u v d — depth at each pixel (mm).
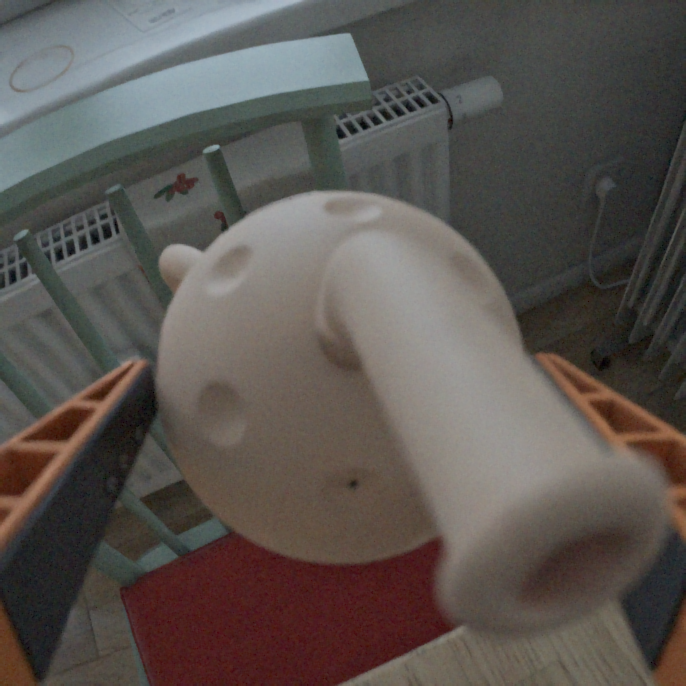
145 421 113
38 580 68
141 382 111
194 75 368
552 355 118
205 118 340
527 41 727
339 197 111
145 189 618
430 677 266
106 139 336
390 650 513
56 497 74
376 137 627
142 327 699
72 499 79
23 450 83
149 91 363
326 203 109
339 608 541
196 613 553
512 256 1095
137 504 549
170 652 536
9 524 65
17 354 644
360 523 98
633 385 1124
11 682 60
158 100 354
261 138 634
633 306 1058
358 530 99
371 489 96
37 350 659
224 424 98
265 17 527
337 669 510
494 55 726
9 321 603
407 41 662
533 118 841
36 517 69
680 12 783
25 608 64
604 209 1104
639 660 254
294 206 109
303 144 616
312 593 551
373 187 689
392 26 640
